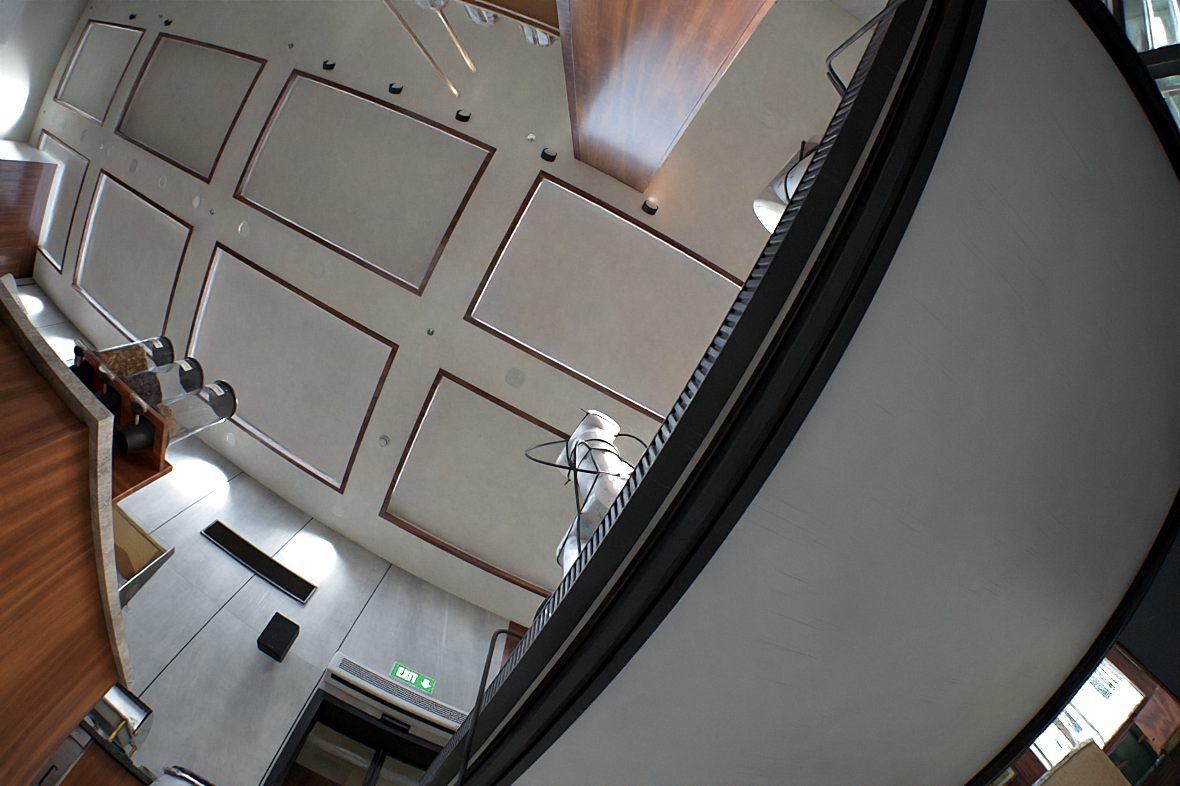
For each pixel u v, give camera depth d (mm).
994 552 494
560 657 498
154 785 736
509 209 3627
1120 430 465
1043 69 353
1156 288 414
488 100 3428
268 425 4135
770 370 400
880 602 499
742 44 1083
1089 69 343
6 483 315
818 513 468
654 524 466
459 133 3471
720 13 990
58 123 3019
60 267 3534
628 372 4077
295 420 4127
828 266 381
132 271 3737
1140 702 1504
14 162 2322
